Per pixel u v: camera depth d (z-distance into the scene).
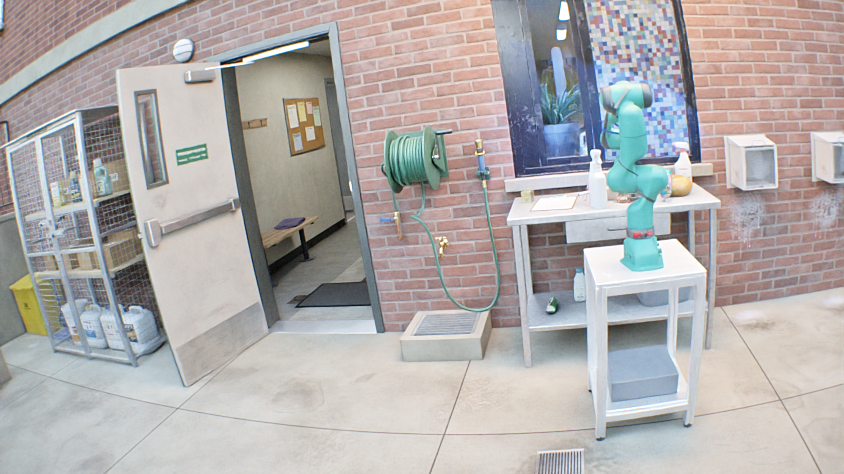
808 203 2.740
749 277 2.948
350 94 3.220
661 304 2.703
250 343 3.539
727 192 2.866
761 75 2.640
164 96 2.858
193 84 3.092
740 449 1.687
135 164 2.660
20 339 3.884
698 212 2.939
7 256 3.966
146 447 2.224
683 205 2.404
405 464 2.084
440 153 3.116
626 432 2.041
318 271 5.281
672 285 1.825
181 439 2.326
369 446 2.246
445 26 3.002
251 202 3.797
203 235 3.189
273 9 3.184
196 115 3.132
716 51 2.680
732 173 2.792
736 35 2.618
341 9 3.100
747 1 2.539
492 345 3.151
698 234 2.971
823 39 2.449
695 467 1.679
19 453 1.958
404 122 3.194
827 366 2.004
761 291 2.950
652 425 2.041
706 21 2.646
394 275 3.450
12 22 3.788
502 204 3.192
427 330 3.149
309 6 3.135
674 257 1.997
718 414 1.971
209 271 3.223
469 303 3.388
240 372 3.127
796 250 2.829
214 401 2.749
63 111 3.816
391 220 3.273
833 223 2.718
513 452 2.070
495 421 2.334
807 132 2.639
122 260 3.357
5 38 3.862
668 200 2.526
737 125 2.756
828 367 1.992
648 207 1.948
